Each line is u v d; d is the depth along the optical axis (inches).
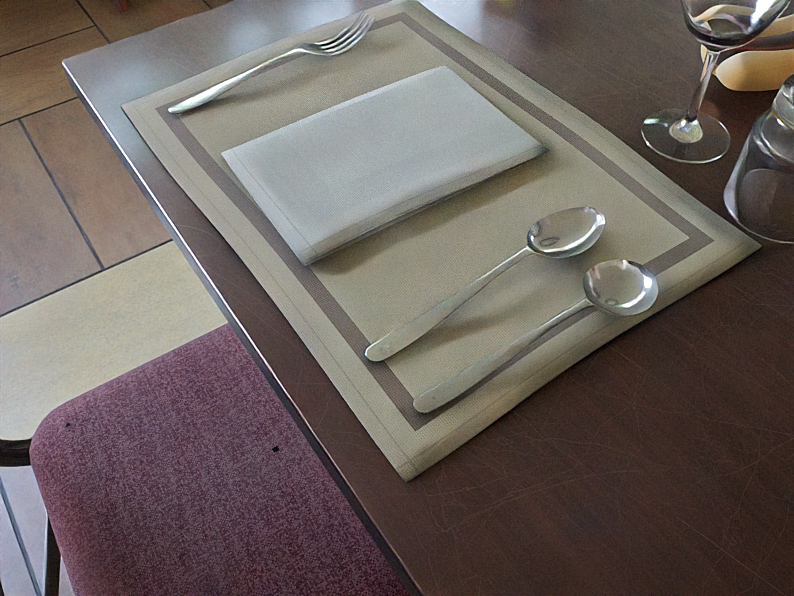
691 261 20.13
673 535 15.53
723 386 17.79
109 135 24.50
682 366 18.17
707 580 14.94
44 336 56.34
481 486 16.31
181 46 27.51
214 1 86.65
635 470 16.47
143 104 25.10
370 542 26.69
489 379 17.88
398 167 22.31
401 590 25.98
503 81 25.47
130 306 58.01
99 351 55.35
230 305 19.69
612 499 16.06
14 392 53.23
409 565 15.26
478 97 24.42
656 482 16.29
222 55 27.09
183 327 56.60
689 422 17.20
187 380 31.22
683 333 18.80
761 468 16.44
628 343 18.64
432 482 16.40
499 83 25.41
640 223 21.07
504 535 15.61
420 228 21.13
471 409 17.38
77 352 55.33
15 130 72.23
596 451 16.79
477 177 21.96
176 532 27.00
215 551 26.50
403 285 19.83
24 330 56.74
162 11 85.50
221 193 22.21
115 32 82.91
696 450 16.75
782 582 14.88
